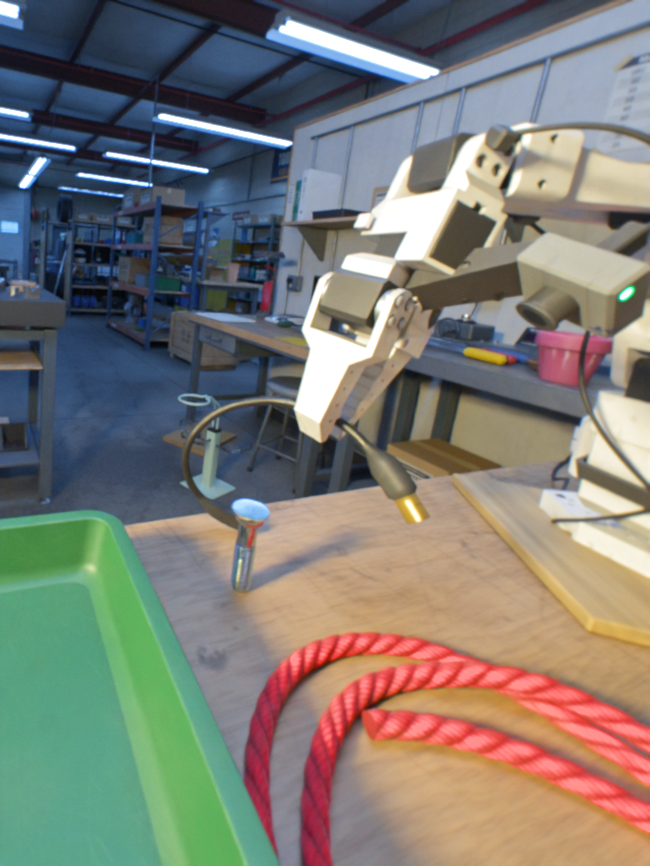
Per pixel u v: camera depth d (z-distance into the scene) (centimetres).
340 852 14.6
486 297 21.5
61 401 330.1
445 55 509.5
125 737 16.9
